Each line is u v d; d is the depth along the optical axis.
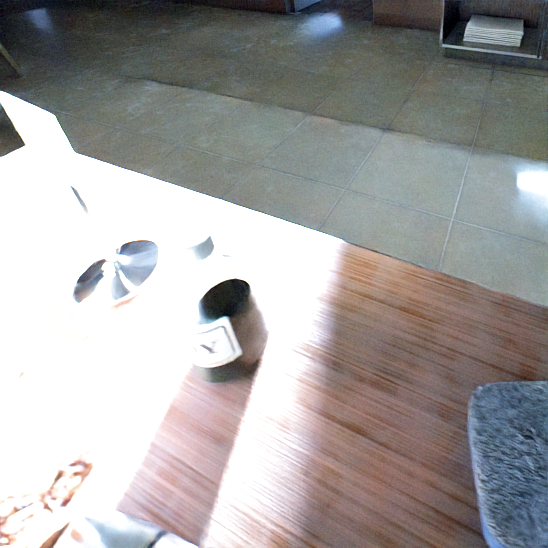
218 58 2.632
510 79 2.303
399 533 0.203
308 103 2.040
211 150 1.659
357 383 0.266
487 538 0.197
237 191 1.424
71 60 2.611
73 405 0.254
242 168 1.546
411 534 0.202
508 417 0.221
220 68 2.474
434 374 0.270
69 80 2.318
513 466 0.204
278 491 0.217
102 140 1.732
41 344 0.290
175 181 1.476
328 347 0.287
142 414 0.250
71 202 0.426
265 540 0.201
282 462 0.228
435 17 3.103
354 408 0.253
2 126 1.844
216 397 0.258
